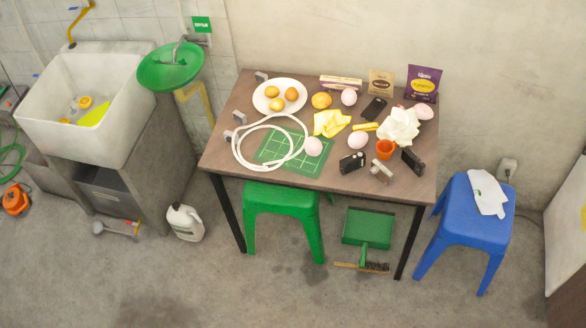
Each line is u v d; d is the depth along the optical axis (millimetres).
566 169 1828
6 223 2250
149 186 1947
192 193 2351
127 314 1925
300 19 1561
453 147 1917
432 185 1421
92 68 1852
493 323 1800
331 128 1578
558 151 1752
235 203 2299
